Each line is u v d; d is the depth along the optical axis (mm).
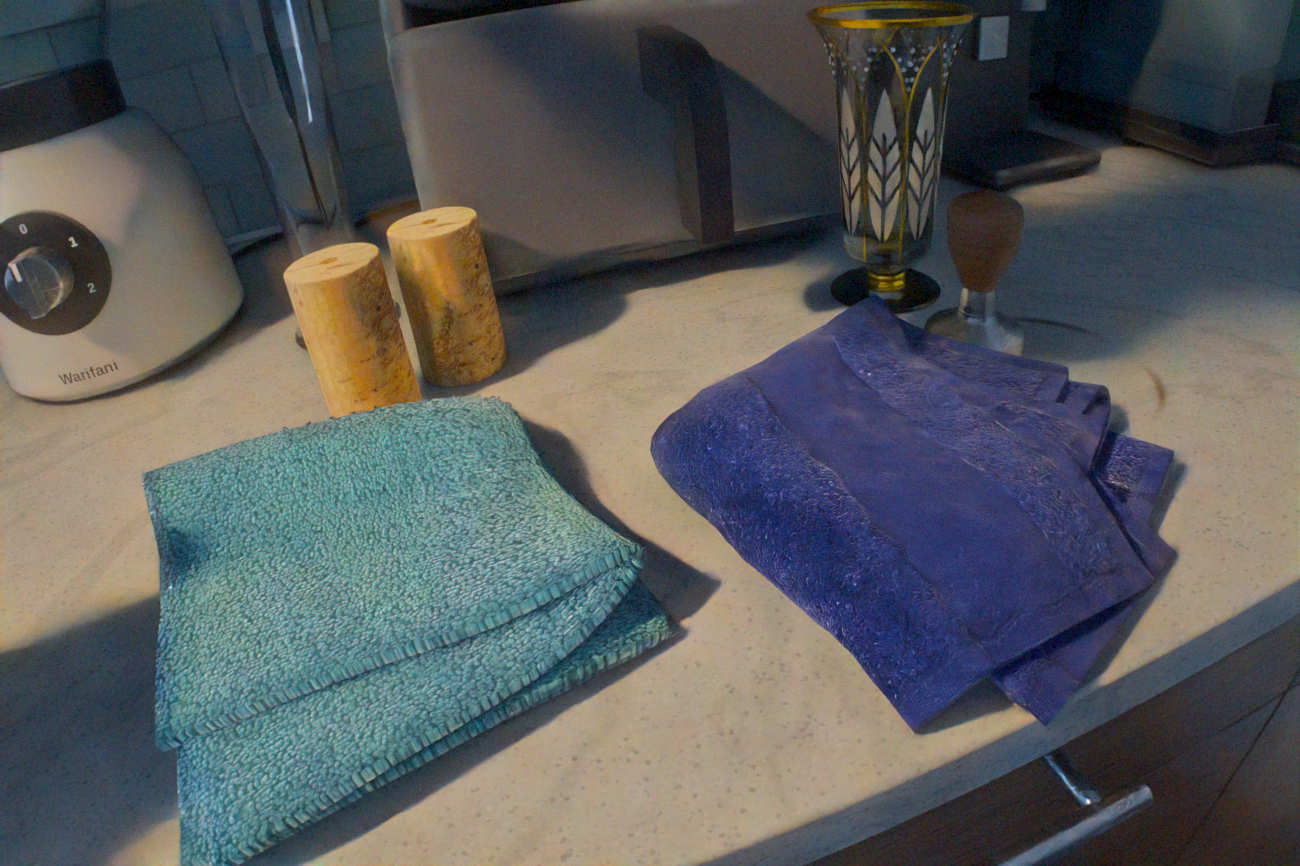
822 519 254
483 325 396
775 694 231
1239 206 519
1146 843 438
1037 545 232
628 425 359
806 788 203
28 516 344
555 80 390
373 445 298
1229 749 400
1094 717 228
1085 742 306
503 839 199
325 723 214
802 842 202
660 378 391
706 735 221
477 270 384
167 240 434
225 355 470
